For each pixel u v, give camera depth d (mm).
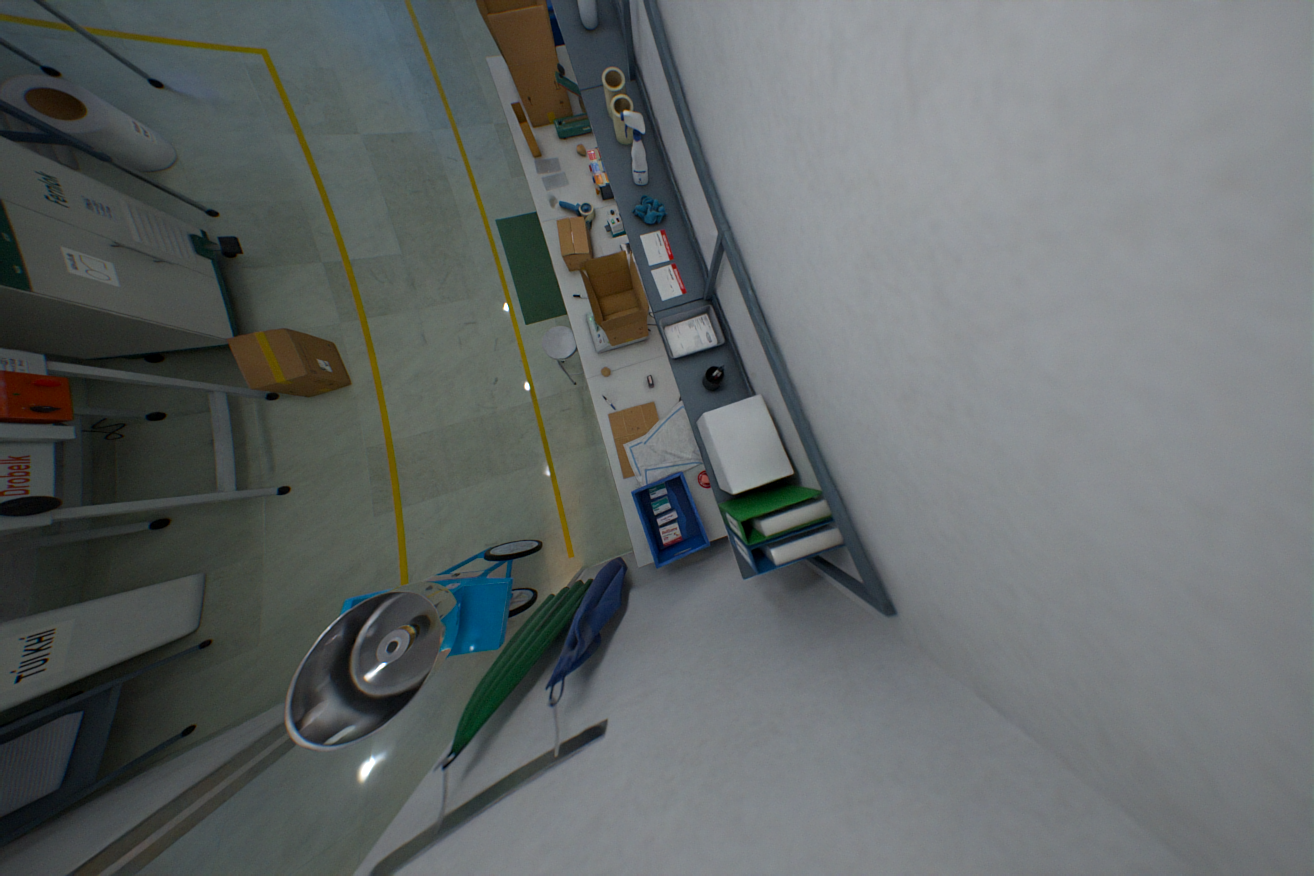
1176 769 438
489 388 2623
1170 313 303
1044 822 508
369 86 3124
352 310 2731
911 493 586
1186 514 336
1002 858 485
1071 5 320
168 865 2131
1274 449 295
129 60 3039
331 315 2718
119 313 2195
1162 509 344
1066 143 325
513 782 784
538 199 1999
